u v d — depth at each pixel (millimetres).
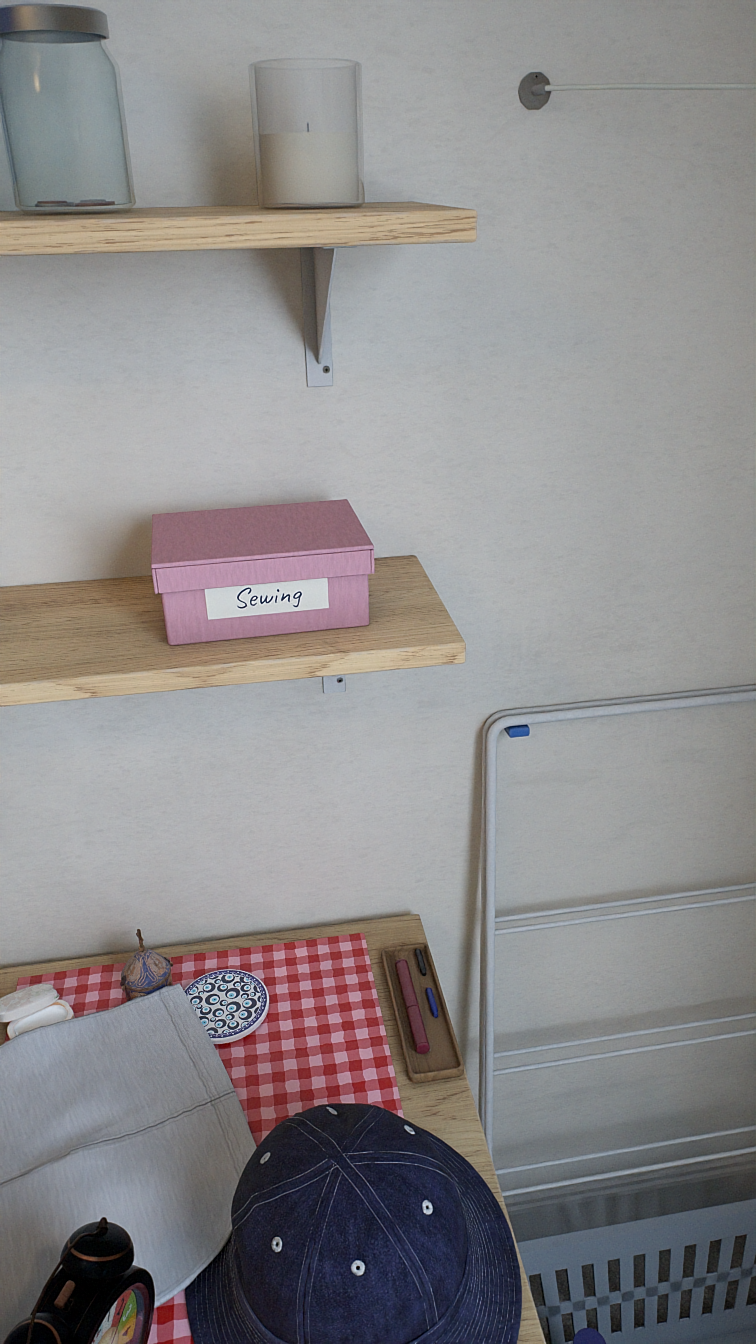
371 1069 963
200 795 1054
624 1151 1375
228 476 896
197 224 608
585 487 963
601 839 1184
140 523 902
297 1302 663
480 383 896
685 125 823
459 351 879
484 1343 729
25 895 1076
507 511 960
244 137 771
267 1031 1007
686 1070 1423
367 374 874
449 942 1220
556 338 889
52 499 878
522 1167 1354
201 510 862
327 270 729
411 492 934
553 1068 1369
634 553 1007
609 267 867
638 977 1311
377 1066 966
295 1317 668
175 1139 890
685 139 828
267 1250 682
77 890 1085
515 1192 1319
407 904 1179
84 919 1105
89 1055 977
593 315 885
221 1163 868
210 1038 987
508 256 848
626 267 870
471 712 1064
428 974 1071
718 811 1195
